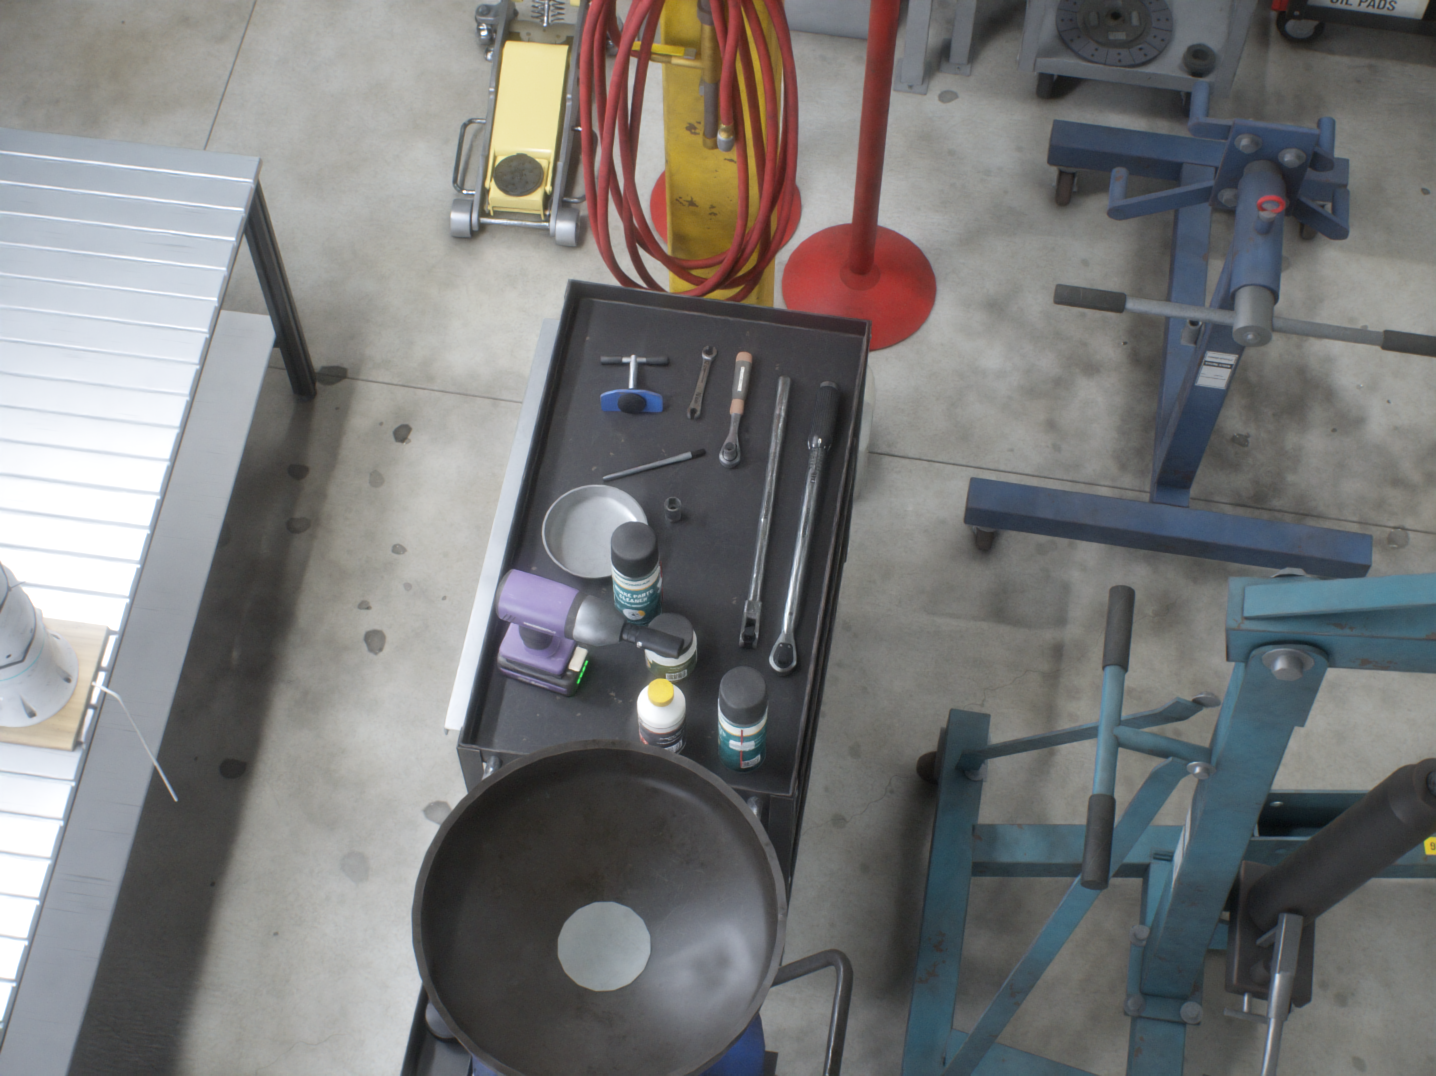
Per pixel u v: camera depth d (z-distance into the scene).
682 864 2.719
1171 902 3.280
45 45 4.822
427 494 4.310
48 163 3.795
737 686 2.988
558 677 3.181
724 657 3.245
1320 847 3.095
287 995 3.856
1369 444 4.362
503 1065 2.511
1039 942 3.154
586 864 2.731
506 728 3.194
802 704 3.211
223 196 3.763
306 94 4.759
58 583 3.427
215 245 3.716
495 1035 2.607
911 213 4.616
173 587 3.959
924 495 4.309
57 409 3.570
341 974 3.873
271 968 3.878
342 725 4.088
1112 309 3.402
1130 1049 3.649
